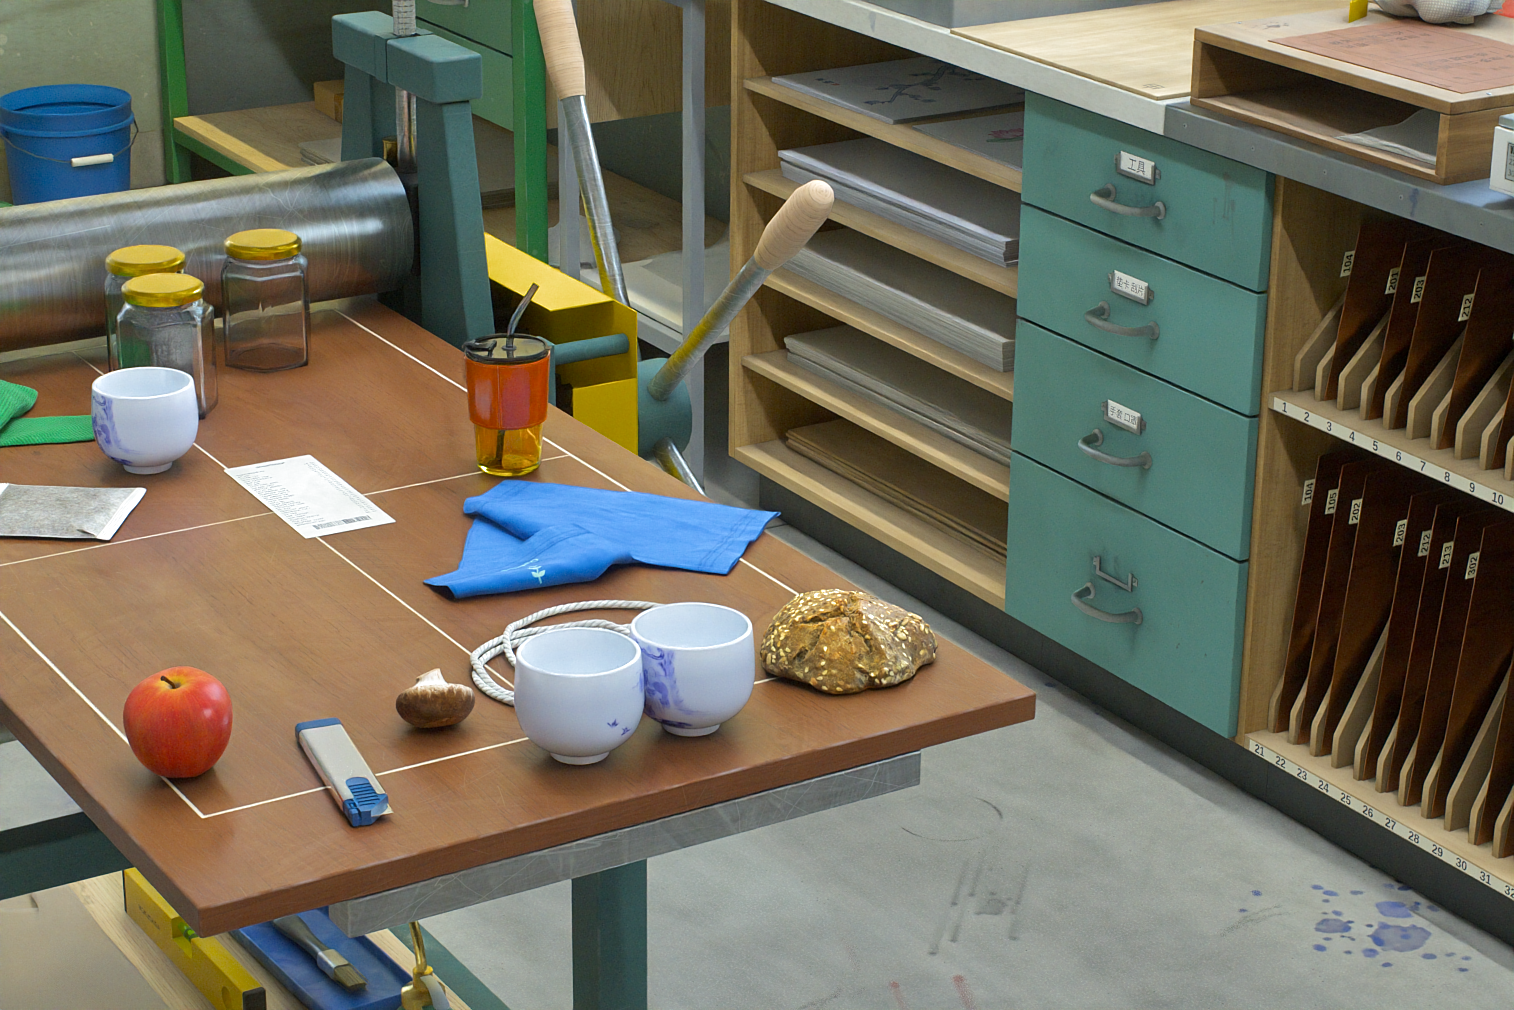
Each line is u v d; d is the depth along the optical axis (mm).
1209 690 3771
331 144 6035
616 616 2142
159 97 6422
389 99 2820
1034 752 3957
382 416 2527
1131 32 3945
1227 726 3754
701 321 2676
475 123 6205
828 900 3580
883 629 2047
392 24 2793
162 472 2399
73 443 2459
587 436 2487
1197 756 3929
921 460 4561
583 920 2710
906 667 2039
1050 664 4171
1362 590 3618
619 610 2152
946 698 2020
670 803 1898
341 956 3004
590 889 2686
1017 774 3896
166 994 2970
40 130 6001
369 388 2592
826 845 3709
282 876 1781
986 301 4298
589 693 1882
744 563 2236
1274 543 3685
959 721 2003
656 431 2782
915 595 4428
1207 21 4012
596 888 2676
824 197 2489
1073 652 4120
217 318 2725
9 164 6089
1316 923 3541
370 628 2118
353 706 1999
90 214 2626
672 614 1987
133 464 2377
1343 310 3522
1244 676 3738
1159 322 3727
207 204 2672
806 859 3675
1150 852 3701
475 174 2710
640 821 1890
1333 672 3651
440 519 2312
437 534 2283
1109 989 3396
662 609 1982
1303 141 3451
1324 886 3625
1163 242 3693
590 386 2669
